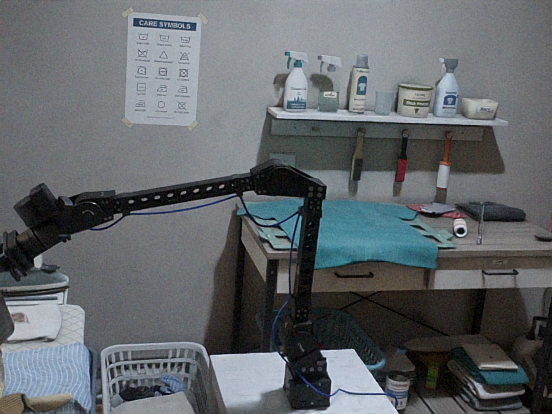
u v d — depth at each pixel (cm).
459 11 305.4
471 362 301.6
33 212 142.9
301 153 307.5
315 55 296.9
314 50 296.2
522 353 342.9
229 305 320.0
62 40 273.4
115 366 307.5
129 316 310.9
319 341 335.4
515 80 320.2
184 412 284.5
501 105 322.1
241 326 324.2
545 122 329.5
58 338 181.5
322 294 328.8
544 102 326.5
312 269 161.2
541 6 313.1
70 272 299.6
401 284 265.6
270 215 284.2
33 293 205.5
